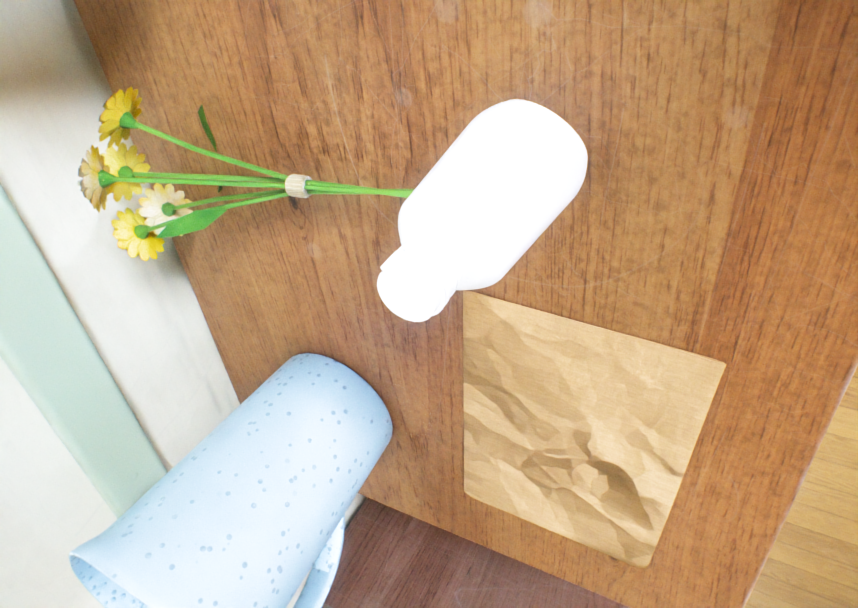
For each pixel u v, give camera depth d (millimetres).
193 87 377
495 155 234
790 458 324
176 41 361
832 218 244
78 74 422
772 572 1603
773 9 214
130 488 519
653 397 343
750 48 224
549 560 502
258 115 365
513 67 272
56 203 428
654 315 312
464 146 238
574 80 262
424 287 185
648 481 385
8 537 450
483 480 476
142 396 532
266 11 318
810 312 271
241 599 353
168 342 545
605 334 334
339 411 446
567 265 321
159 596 329
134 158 408
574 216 301
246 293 485
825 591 1549
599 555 463
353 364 471
